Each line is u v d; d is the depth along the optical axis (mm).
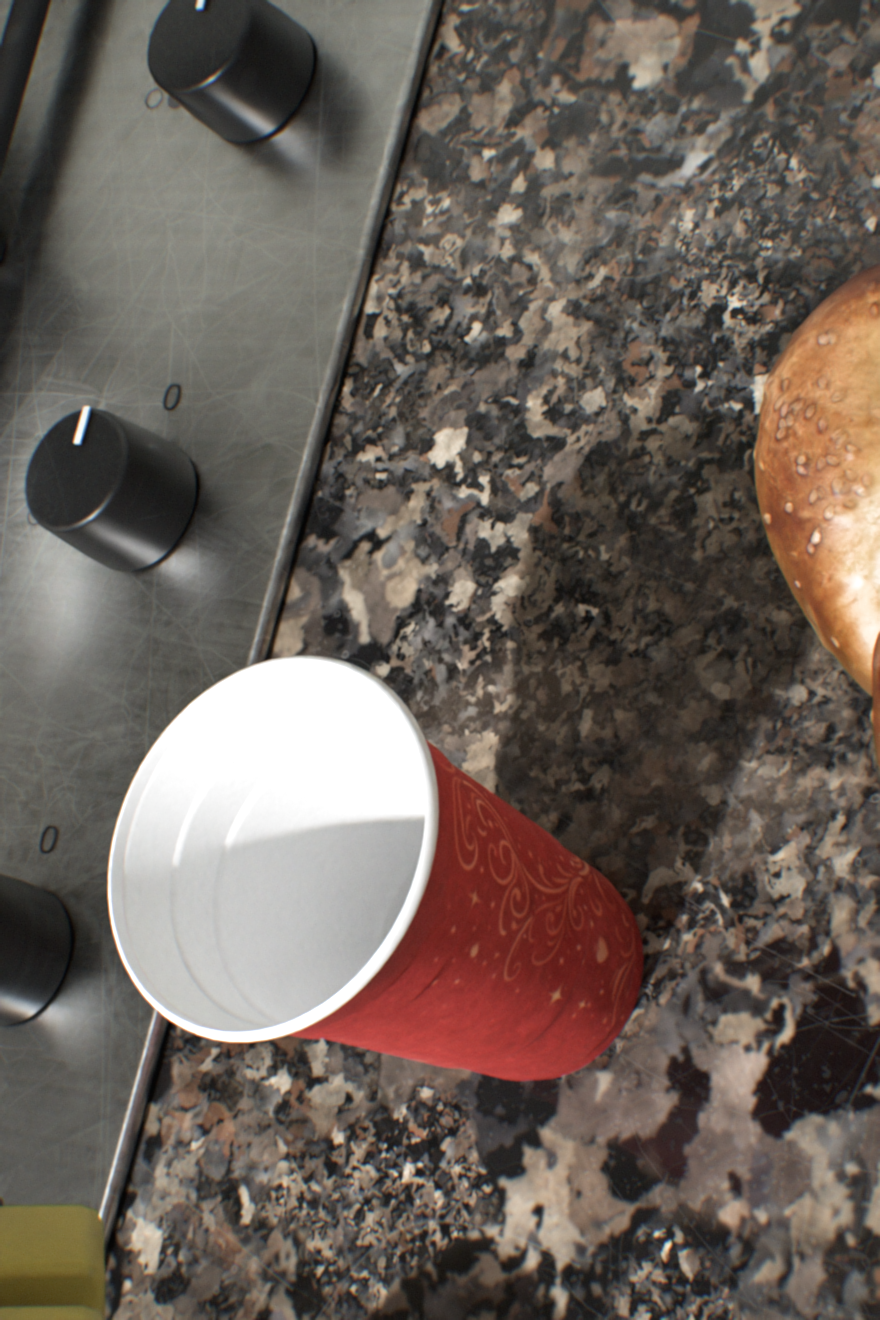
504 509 797
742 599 750
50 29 934
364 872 733
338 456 832
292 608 825
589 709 764
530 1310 723
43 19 922
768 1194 699
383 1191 754
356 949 733
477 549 798
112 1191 792
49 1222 172
